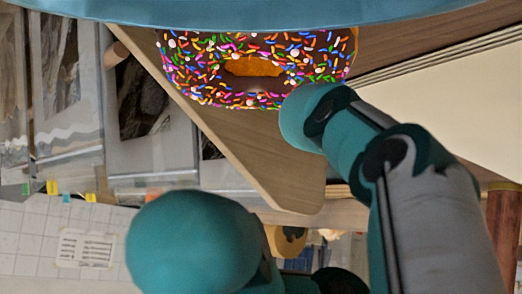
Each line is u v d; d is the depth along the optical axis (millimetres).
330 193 936
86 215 3058
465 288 55
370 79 280
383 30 225
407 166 72
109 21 142
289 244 1120
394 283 61
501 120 309
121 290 3263
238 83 227
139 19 141
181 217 62
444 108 303
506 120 307
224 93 226
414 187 68
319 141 107
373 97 301
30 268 2823
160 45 201
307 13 128
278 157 538
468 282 56
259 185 520
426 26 215
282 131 130
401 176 71
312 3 127
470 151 401
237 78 225
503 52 214
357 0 121
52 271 2917
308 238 4405
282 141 542
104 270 3158
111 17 142
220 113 475
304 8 128
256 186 526
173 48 190
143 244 63
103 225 3142
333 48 180
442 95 281
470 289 55
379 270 65
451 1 105
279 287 94
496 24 203
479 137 356
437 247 60
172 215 63
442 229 62
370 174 77
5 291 2735
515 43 204
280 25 132
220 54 184
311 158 581
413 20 211
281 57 180
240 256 66
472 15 199
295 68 190
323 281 102
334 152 96
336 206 921
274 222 1070
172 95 448
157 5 140
